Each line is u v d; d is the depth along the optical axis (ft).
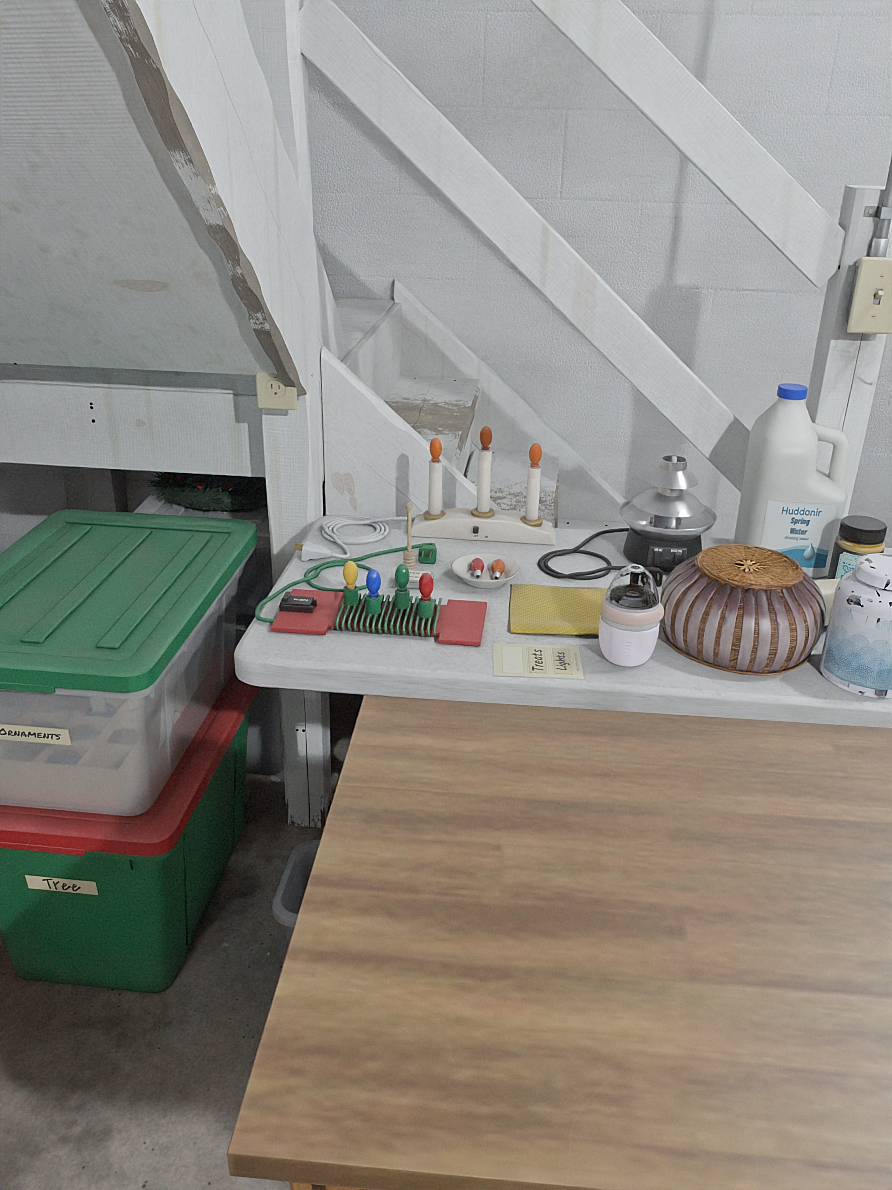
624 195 8.203
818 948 2.219
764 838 2.553
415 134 5.278
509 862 2.453
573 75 7.874
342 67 5.181
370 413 6.159
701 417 5.747
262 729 7.525
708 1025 2.025
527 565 5.466
